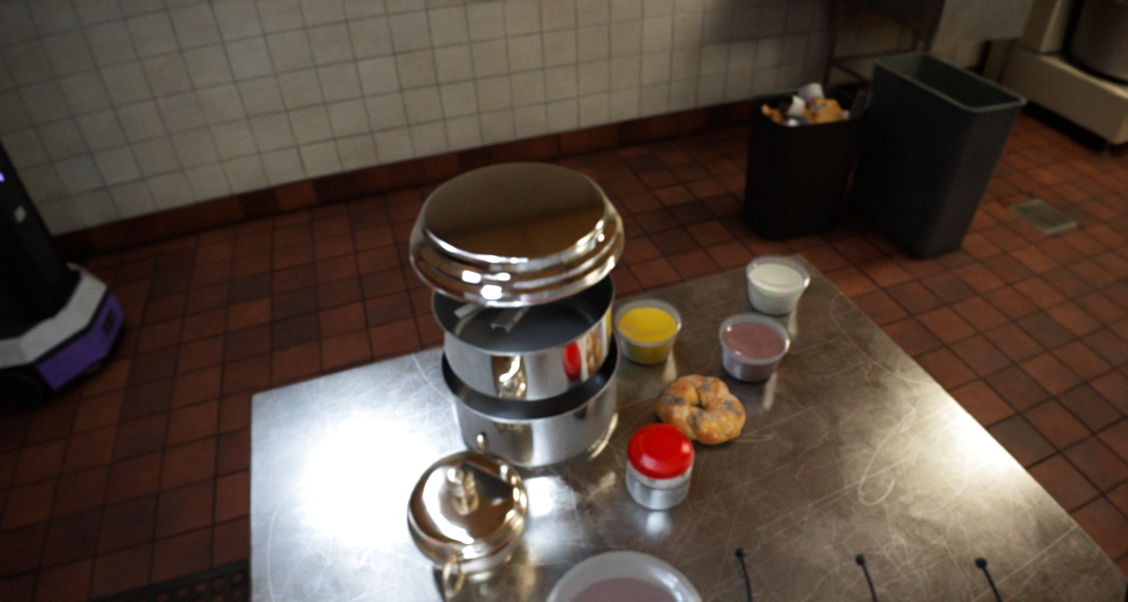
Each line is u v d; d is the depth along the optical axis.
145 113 2.325
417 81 2.646
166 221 2.594
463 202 0.558
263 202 2.706
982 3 2.557
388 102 2.655
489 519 0.519
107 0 2.054
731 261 2.435
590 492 0.630
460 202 0.558
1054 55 3.271
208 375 2.017
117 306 2.125
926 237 2.358
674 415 0.670
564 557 0.578
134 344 2.134
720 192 2.828
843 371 0.748
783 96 2.426
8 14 1.941
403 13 2.466
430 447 0.675
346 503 0.624
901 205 2.423
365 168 2.794
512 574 0.566
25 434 1.825
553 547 0.586
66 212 2.416
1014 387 1.912
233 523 1.606
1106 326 2.117
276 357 2.078
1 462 1.735
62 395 1.949
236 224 2.717
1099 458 1.693
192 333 2.174
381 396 0.732
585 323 0.685
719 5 2.914
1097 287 2.278
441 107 2.750
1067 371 1.955
